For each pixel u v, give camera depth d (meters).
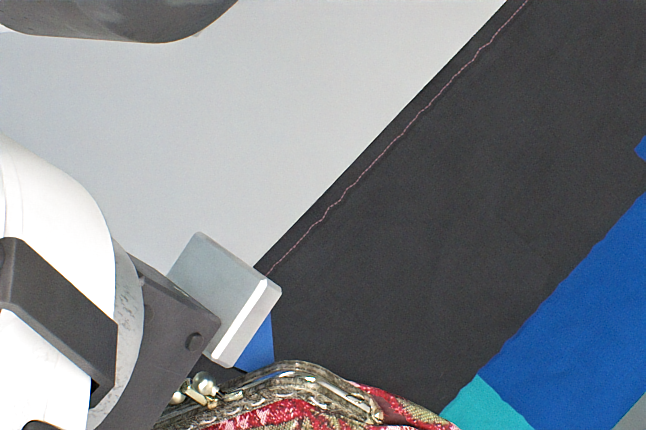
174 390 0.438
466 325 0.885
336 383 0.460
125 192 0.897
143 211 0.896
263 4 0.905
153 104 0.901
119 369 0.389
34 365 0.344
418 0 0.904
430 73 0.900
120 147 0.900
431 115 0.896
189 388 0.471
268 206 0.895
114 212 0.896
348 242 0.891
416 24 0.902
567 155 0.893
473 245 0.889
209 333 0.437
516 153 0.894
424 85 0.899
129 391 0.423
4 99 0.904
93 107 0.902
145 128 0.900
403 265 0.889
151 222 0.895
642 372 0.881
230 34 0.904
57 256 0.354
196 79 0.902
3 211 0.338
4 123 0.902
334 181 0.895
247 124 0.899
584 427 0.879
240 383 0.470
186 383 0.473
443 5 0.903
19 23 0.292
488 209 0.891
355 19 0.903
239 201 0.895
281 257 0.891
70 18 0.279
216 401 0.474
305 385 0.454
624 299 0.884
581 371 0.882
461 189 0.892
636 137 0.893
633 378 0.880
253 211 0.895
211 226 0.894
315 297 0.889
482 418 0.880
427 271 0.889
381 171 0.894
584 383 0.881
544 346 0.883
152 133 0.900
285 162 0.897
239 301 0.447
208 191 0.896
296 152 0.897
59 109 0.902
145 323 0.411
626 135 0.893
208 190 0.896
